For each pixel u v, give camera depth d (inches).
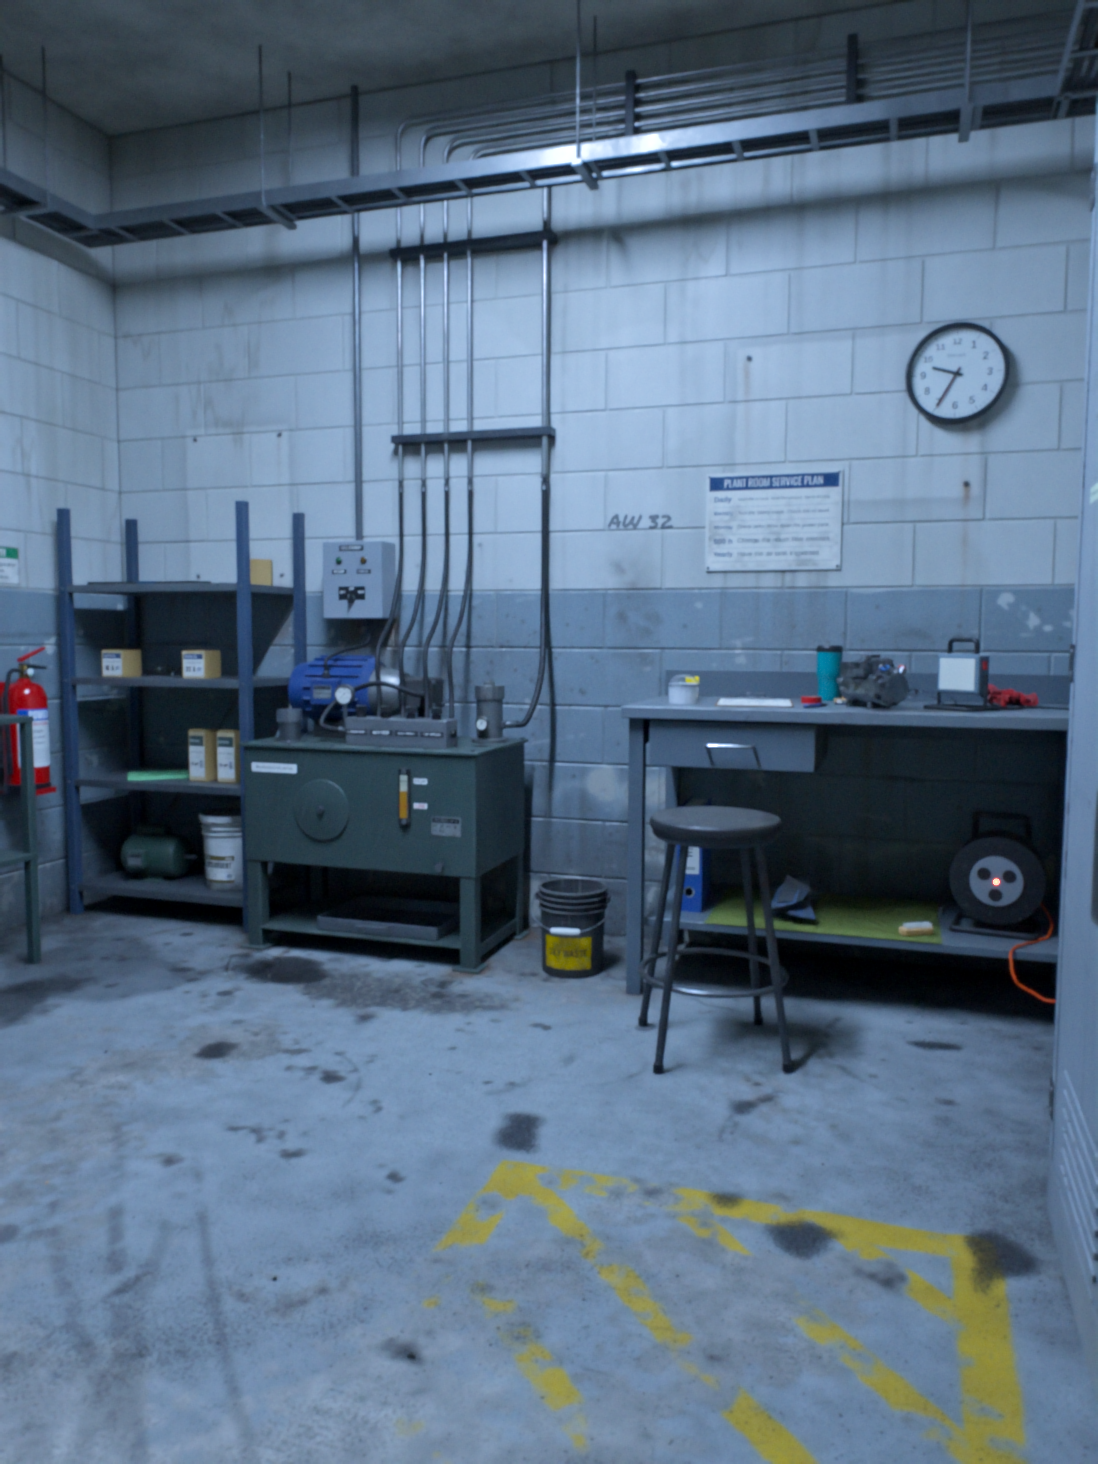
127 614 170.08
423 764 132.02
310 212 144.76
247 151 156.96
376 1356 61.61
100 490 164.85
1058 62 121.84
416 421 152.02
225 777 152.44
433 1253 71.92
